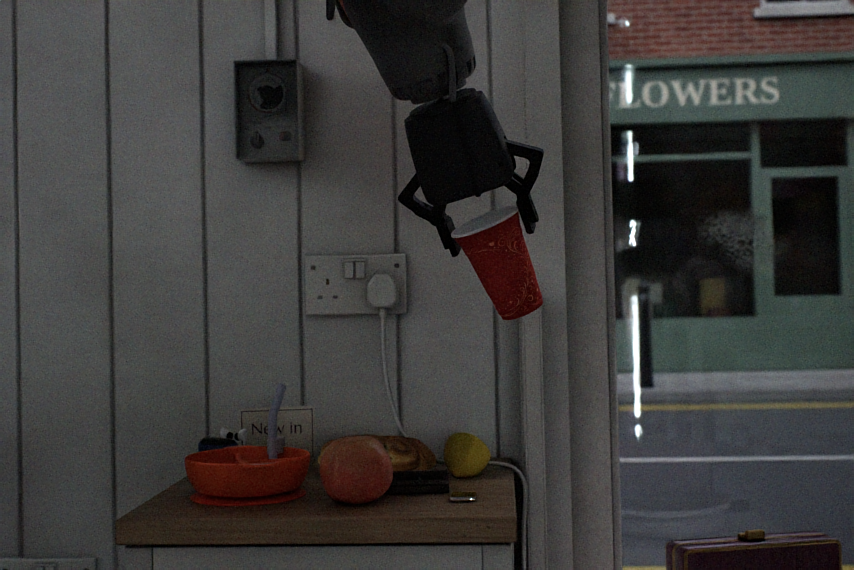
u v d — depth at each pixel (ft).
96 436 5.805
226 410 5.763
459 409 5.684
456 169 4.219
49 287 5.842
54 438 5.820
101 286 5.824
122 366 5.806
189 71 5.823
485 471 5.260
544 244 5.677
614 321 5.811
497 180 4.204
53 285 5.841
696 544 4.369
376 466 4.494
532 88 5.702
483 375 5.680
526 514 5.272
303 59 5.784
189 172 5.809
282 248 5.766
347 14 4.093
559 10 5.818
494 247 4.227
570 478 5.638
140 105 5.835
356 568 4.322
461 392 5.686
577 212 5.784
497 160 4.184
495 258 4.242
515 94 5.707
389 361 5.714
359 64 5.764
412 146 4.228
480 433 5.674
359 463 4.474
